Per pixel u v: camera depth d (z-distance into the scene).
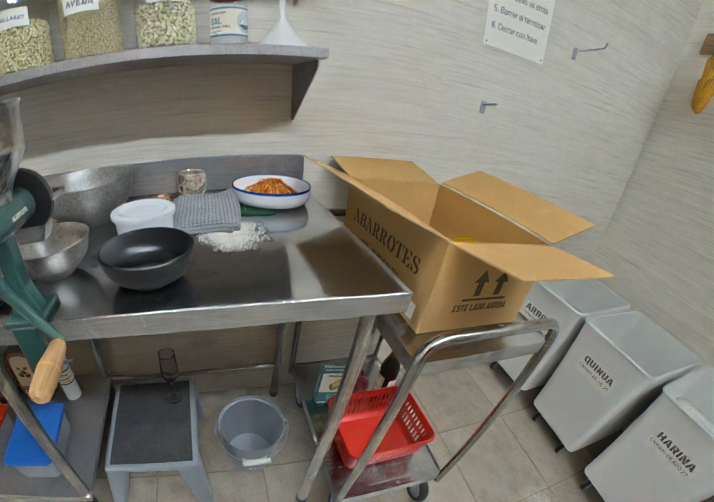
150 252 0.546
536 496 0.891
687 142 0.603
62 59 0.647
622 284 1.009
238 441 1.258
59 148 0.800
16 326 0.421
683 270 0.711
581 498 0.827
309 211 0.746
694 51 0.478
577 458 0.962
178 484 1.124
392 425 1.075
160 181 0.877
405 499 1.002
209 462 1.194
